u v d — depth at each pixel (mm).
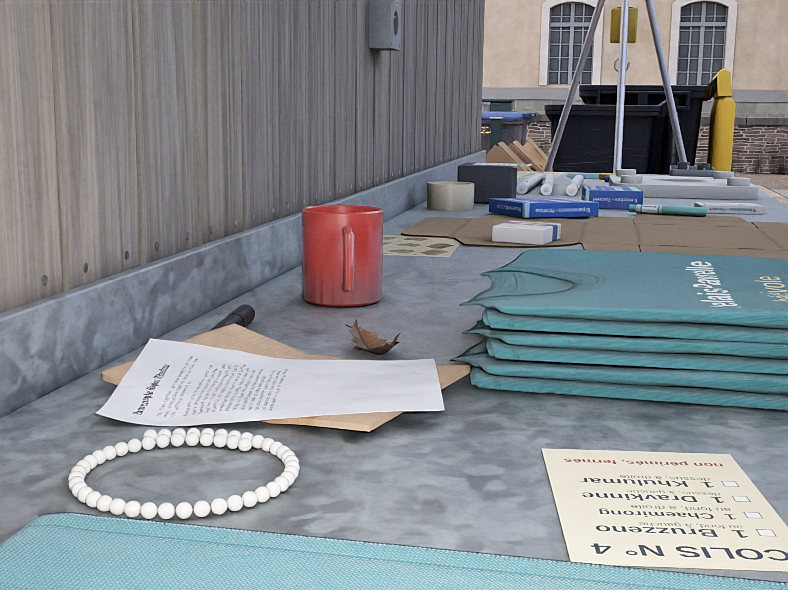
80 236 752
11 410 645
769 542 461
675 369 697
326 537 446
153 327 845
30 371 664
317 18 1329
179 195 924
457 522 481
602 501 506
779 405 662
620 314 670
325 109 1388
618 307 677
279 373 721
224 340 775
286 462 544
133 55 830
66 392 687
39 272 699
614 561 439
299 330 884
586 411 659
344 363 751
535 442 597
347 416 610
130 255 833
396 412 619
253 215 1121
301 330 885
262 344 783
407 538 462
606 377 680
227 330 796
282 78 1199
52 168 709
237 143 1063
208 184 990
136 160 845
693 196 2246
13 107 659
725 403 669
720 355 691
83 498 495
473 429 620
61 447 578
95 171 769
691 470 551
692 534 468
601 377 681
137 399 654
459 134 2670
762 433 619
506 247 1421
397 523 479
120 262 816
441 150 2390
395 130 1857
